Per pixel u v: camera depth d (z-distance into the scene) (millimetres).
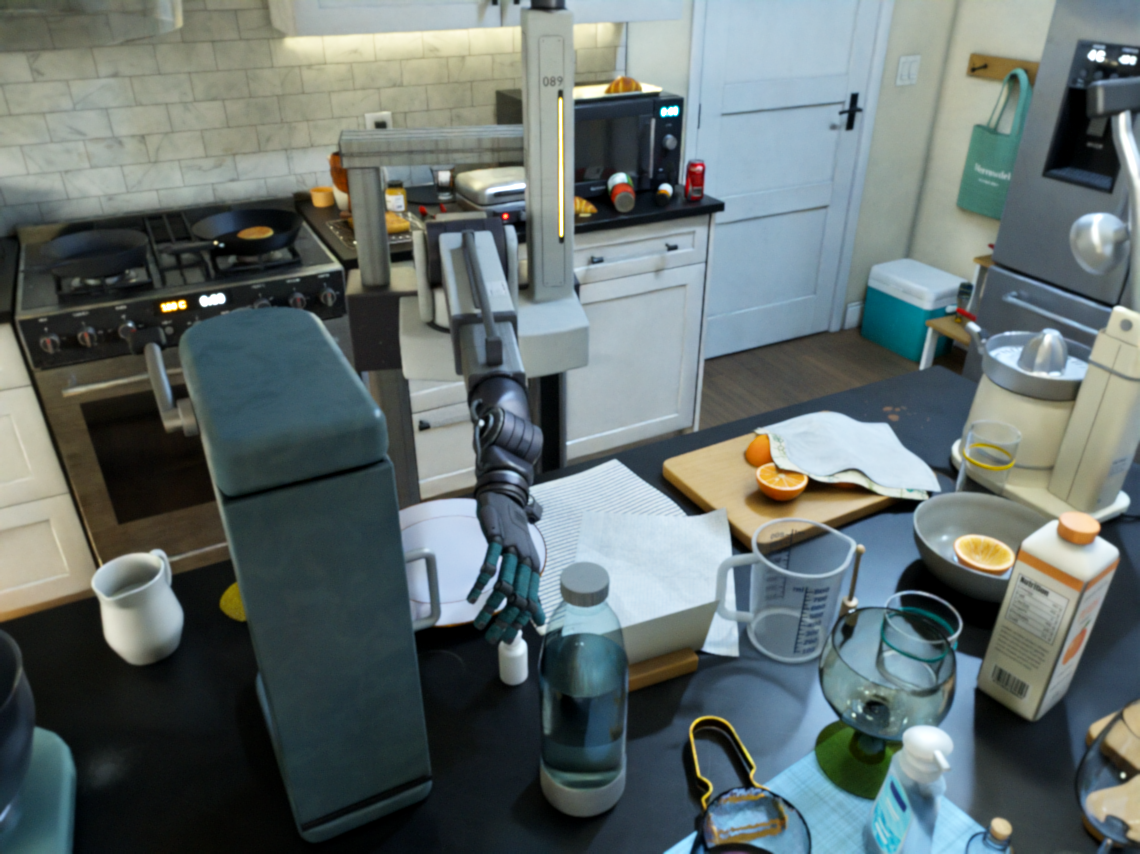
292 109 2644
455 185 2624
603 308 2774
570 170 1603
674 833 850
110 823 857
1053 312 2756
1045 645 923
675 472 1368
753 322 3933
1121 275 2538
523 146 1672
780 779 902
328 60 2629
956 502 1231
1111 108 1107
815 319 4108
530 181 1609
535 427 1093
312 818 817
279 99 2615
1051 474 1326
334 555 696
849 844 839
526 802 880
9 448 2142
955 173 3852
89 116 2414
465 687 1011
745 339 3958
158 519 2362
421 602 1107
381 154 1639
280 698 736
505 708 985
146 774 907
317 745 779
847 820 861
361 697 777
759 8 3248
